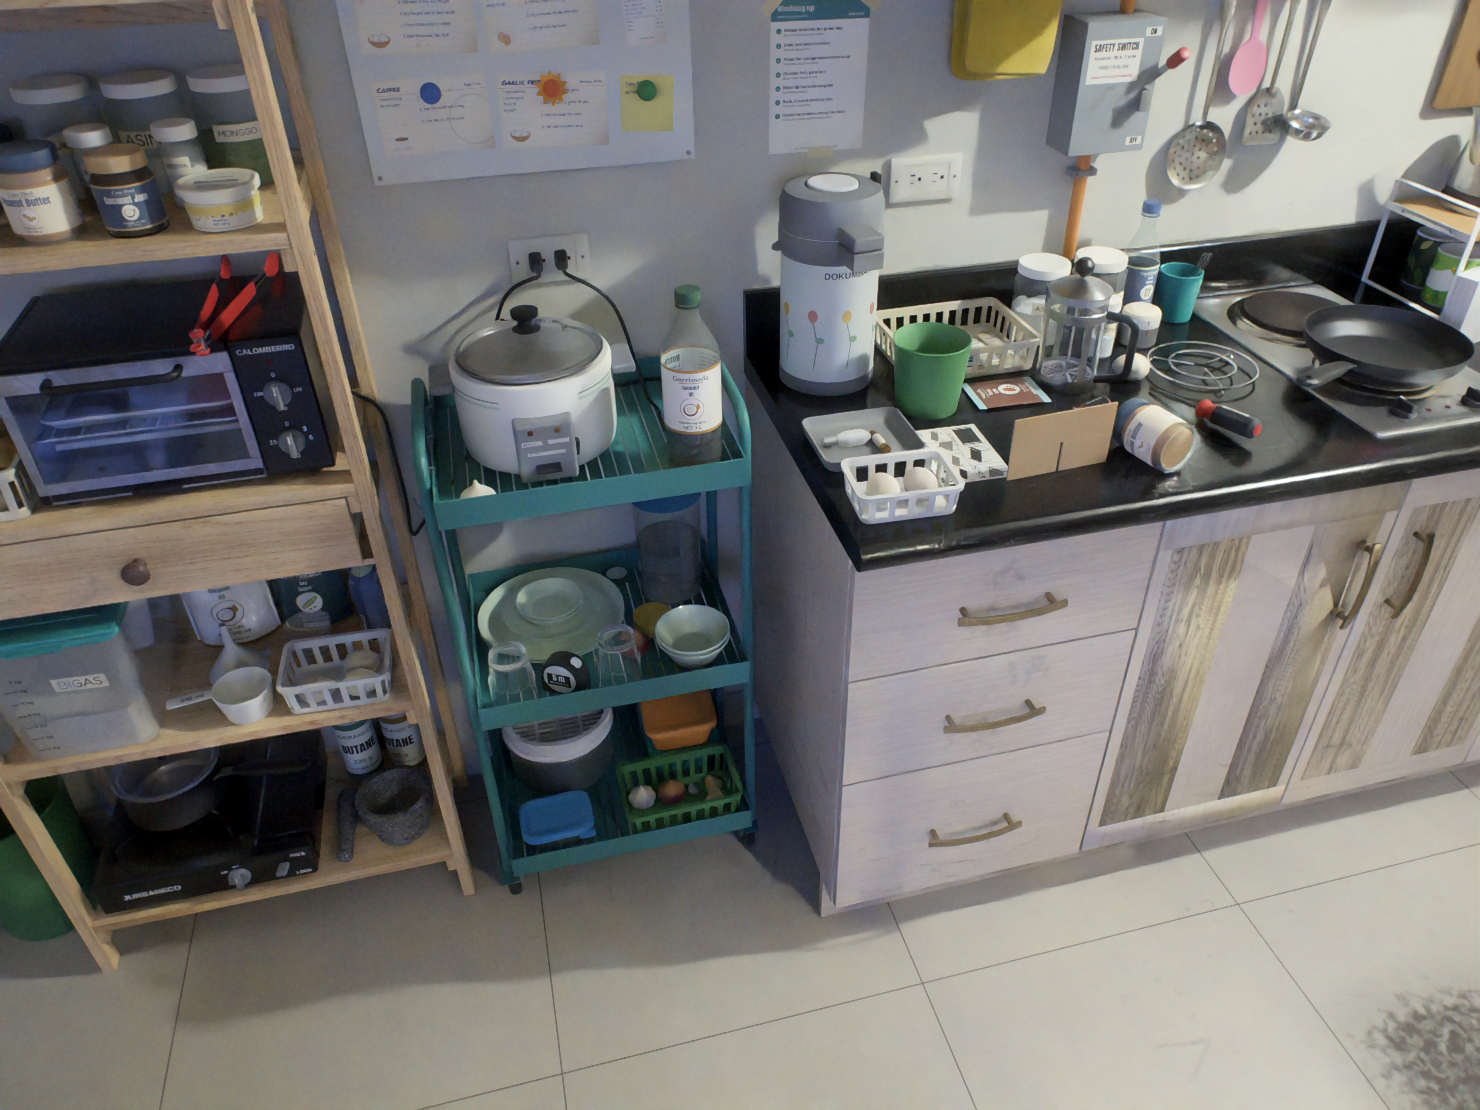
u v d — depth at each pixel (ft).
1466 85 6.060
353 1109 5.368
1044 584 4.862
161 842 5.912
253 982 5.941
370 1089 5.449
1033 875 6.465
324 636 5.595
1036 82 5.476
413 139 4.857
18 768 5.131
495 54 4.746
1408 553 5.392
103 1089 5.463
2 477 4.343
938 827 5.694
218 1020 5.761
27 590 4.605
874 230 4.898
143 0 3.536
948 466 4.619
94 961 6.057
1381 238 6.497
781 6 4.963
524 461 4.750
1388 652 5.826
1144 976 5.916
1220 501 4.721
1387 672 5.930
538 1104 5.379
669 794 6.352
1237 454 4.958
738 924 6.210
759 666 6.878
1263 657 5.574
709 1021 5.728
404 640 5.238
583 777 6.416
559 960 6.033
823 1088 5.430
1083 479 4.797
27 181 3.834
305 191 4.658
